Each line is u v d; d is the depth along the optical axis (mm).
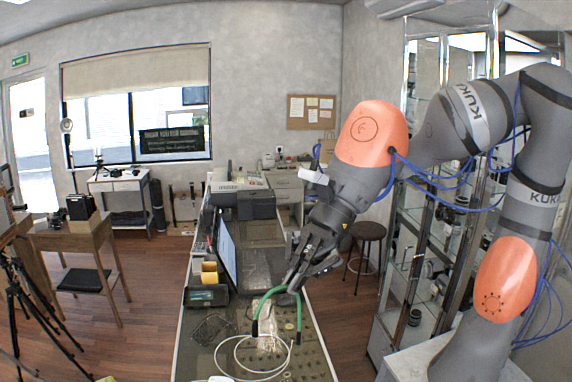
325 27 3228
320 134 3622
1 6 1259
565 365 892
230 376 725
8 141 2862
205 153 7774
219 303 1025
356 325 2148
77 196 1589
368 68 2713
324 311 2310
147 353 1736
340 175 528
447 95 493
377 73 2541
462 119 472
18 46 2442
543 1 798
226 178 1838
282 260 1292
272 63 3265
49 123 2904
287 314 1000
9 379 1061
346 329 2110
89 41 2731
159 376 1568
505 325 599
